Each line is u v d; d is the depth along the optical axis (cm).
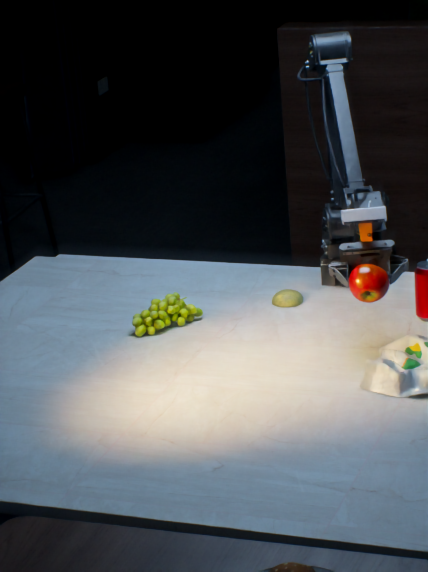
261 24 819.5
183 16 738.4
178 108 757.3
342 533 235.6
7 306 345.4
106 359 310.6
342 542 233.3
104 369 305.7
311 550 229.9
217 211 648.1
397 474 252.7
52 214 663.4
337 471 255.5
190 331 321.7
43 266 370.4
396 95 454.7
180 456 265.6
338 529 236.9
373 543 231.9
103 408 287.6
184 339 317.6
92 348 316.9
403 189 464.8
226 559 229.4
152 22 745.2
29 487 258.9
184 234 621.3
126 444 271.9
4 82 578.9
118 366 306.6
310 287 341.3
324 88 324.8
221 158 729.8
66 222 650.4
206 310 332.8
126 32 751.9
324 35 324.9
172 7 738.7
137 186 695.0
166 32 744.6
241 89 793.4
